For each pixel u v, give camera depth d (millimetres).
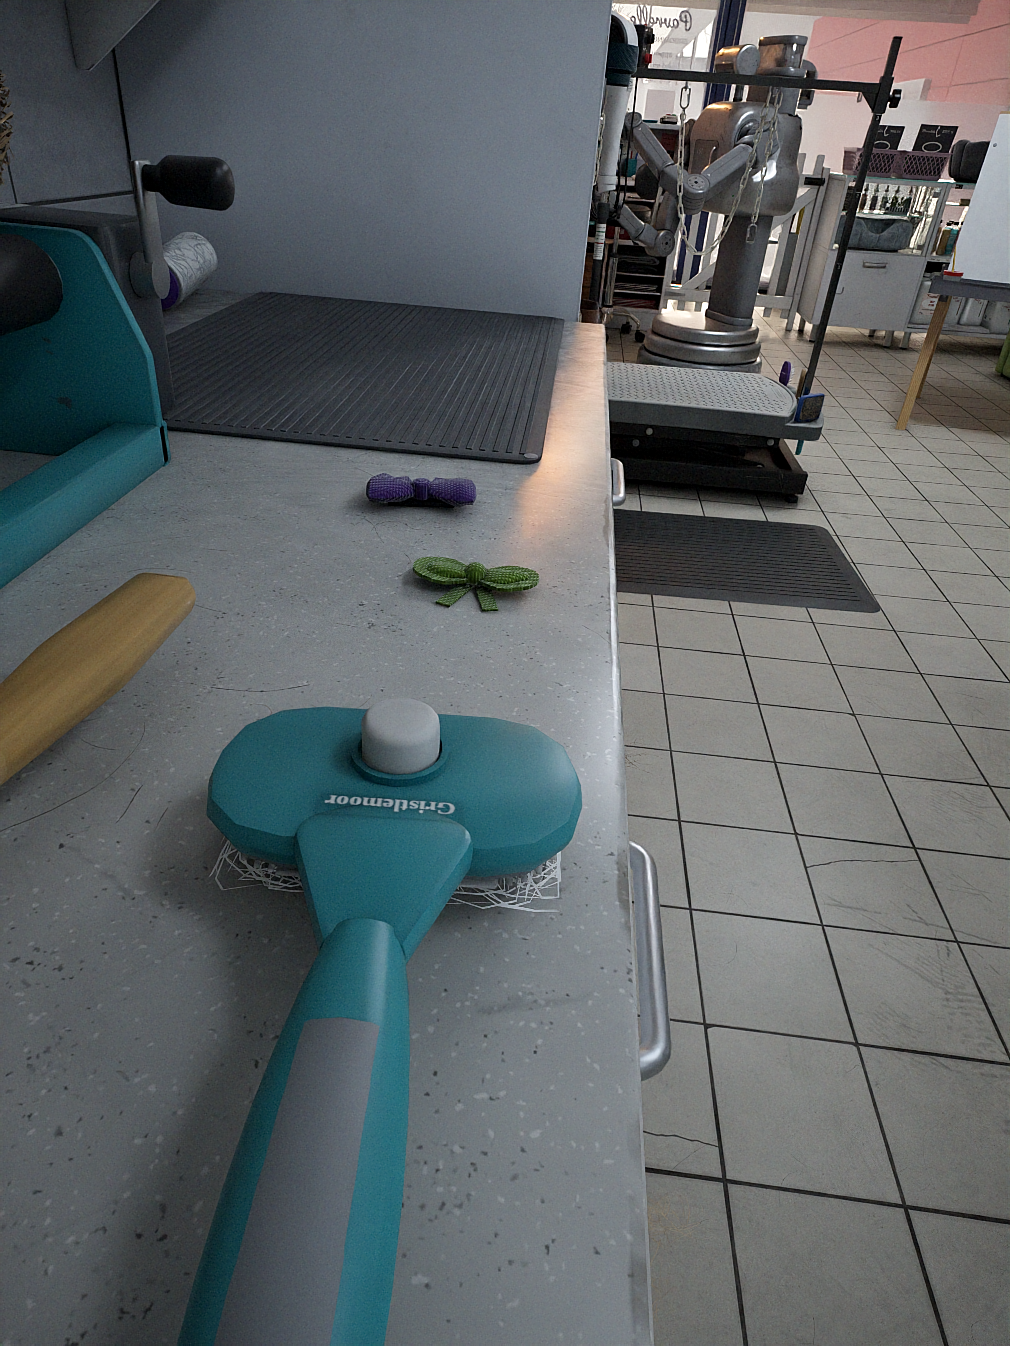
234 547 402
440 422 580
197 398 589
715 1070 1120
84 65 806
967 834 1546
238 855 237
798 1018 1195
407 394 633
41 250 414
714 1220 966
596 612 371
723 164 3479
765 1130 1057
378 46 839
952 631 2208
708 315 4304
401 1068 154
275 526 426
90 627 265
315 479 484
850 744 1757
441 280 943
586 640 350
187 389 608
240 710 294
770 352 5068
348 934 176
